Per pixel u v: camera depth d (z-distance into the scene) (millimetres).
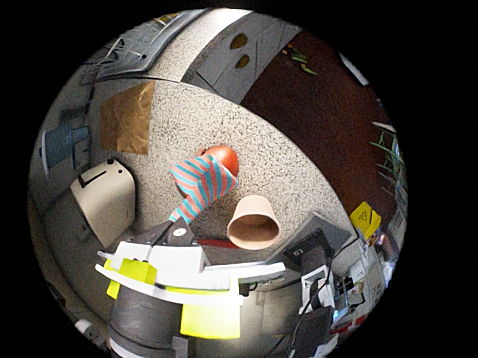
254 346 241
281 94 646
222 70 231
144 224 421
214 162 142
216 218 297
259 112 802
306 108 633
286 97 647
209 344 229
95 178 190
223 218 291
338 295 162
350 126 483
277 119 790
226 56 170
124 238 429
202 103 166
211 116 177
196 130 197
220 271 72
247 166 211
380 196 525
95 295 162
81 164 288
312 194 199
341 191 876
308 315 102
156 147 233
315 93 501
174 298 50
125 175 261
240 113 164
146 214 377
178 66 122
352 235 204
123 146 250
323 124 643
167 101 172
